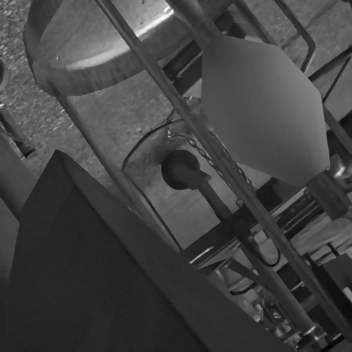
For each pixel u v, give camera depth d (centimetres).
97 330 9.3
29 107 241.1
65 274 10.3
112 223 10.0
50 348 10.1
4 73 197.9
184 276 9.3
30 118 247.7
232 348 7.9
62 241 10.7
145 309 8.6
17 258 11.9
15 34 203.0
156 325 8.3
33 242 11.5
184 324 7.9
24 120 246.3
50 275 10.7
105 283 9.4
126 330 8.8
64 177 11.3
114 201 11.0
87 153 302.4
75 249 10.3
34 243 11.4
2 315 142.7
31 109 243.0
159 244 10.0
